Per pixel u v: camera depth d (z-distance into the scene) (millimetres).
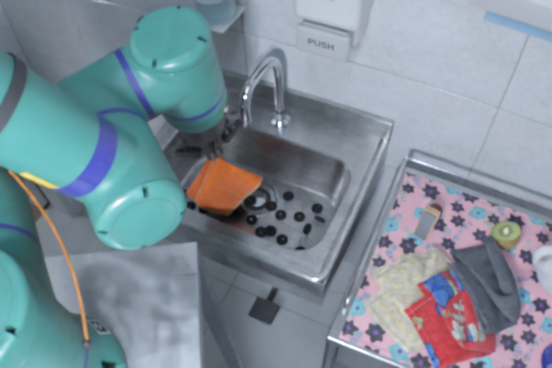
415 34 752
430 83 816
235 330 1595
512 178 898
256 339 1576
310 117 993
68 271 765
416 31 746
